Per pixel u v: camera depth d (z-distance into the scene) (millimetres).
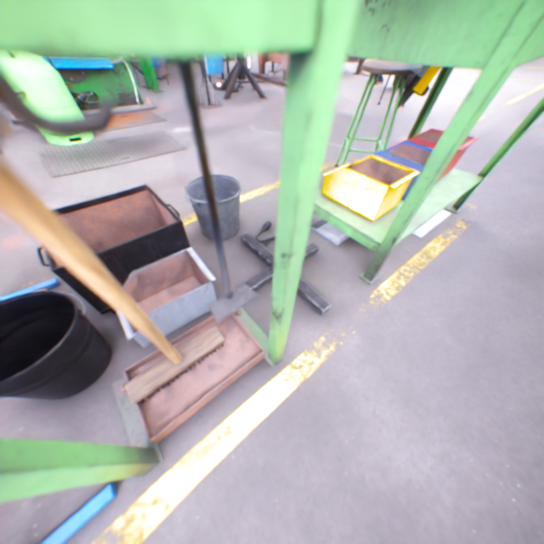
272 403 728
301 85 216
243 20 151
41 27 109
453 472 641
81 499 589
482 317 964
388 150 1290
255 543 546
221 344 815
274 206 1466
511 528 588
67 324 783
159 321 781
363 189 971
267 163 1880
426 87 1329
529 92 3407
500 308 997
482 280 1100
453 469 645
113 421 687
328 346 859
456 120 591
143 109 2687
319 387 763
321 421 700
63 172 1646
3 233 1214
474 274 1124
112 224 1029
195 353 695
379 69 1229
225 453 643
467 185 1271
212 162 1863
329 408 724
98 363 735
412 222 1036
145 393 623
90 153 1869
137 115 2538
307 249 1135
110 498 571
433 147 1198
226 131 2346
